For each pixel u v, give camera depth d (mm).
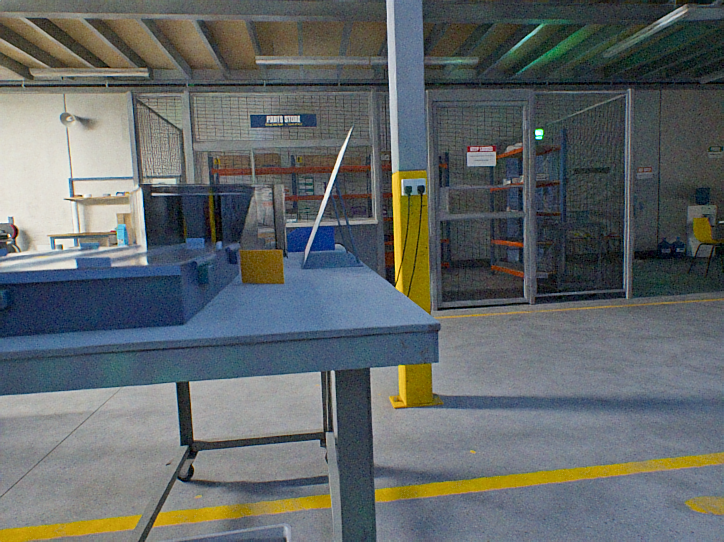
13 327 466
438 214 4822
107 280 475
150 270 476
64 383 421
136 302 480
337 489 1480
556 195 6565
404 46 2294
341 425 537
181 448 1789
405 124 2328
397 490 1723
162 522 1589
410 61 2304
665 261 8471
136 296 480
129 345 423
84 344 424
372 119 4651
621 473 1778
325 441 1888
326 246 1534
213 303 614
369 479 547
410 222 2374
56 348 416
